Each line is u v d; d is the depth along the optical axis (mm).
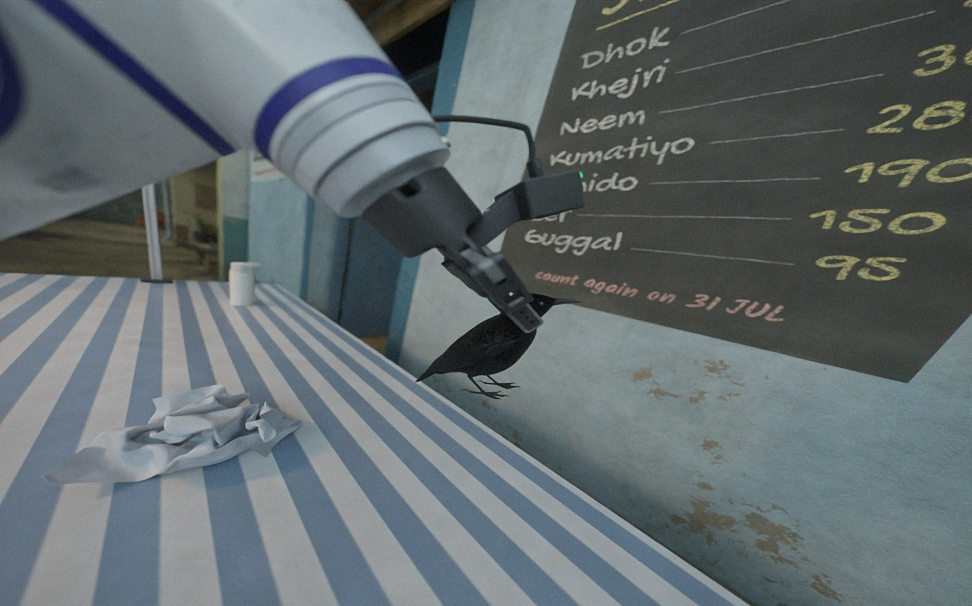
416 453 293
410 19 870
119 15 82
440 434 332
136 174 116
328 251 1641
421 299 958
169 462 222
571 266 613
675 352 504
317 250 1590
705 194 461
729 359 457
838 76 367
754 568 456
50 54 76
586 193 582
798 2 384
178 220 5229
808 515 413
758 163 419
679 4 465
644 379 539
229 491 215
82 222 6531
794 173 397
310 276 1619
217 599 153
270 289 933
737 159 434
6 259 2442
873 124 352
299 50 99
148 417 275
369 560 186
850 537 389
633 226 531
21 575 149
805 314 400
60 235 4191
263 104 106
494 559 201
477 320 802
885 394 362
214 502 205
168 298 648
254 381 372
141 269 2982
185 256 4354
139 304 576
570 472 651
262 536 188
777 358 422
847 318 376
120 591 150
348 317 1901
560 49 596
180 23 90
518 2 650
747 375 445
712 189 455
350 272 1773
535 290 674
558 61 599
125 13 83
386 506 227
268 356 451
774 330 421
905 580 362
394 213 147
